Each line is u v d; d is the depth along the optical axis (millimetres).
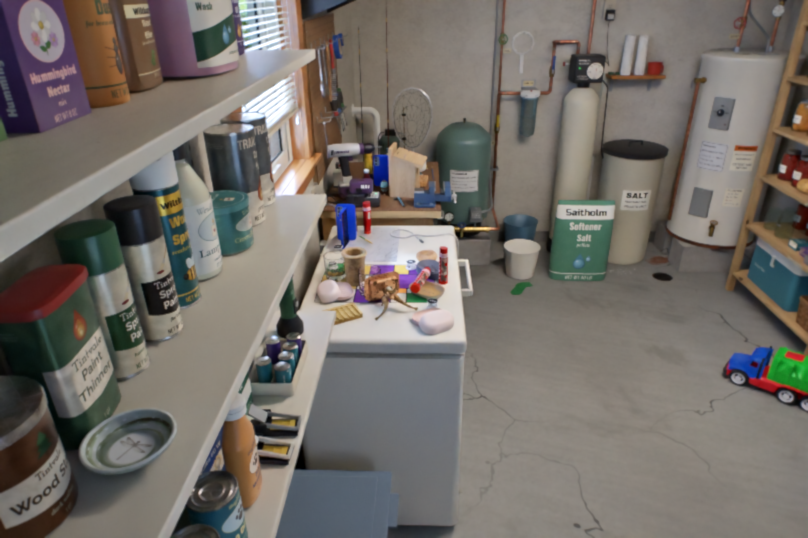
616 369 2965
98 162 441
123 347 713
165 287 786
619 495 2237
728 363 2893
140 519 536
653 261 4098
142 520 535
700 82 3548
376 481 1734
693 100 3593
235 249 1065
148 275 763
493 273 3973
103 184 425
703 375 2907
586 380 2887
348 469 1976
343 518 1615
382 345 1735
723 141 3540
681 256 3887
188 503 824
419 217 2599
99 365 640
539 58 3857
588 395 2782
